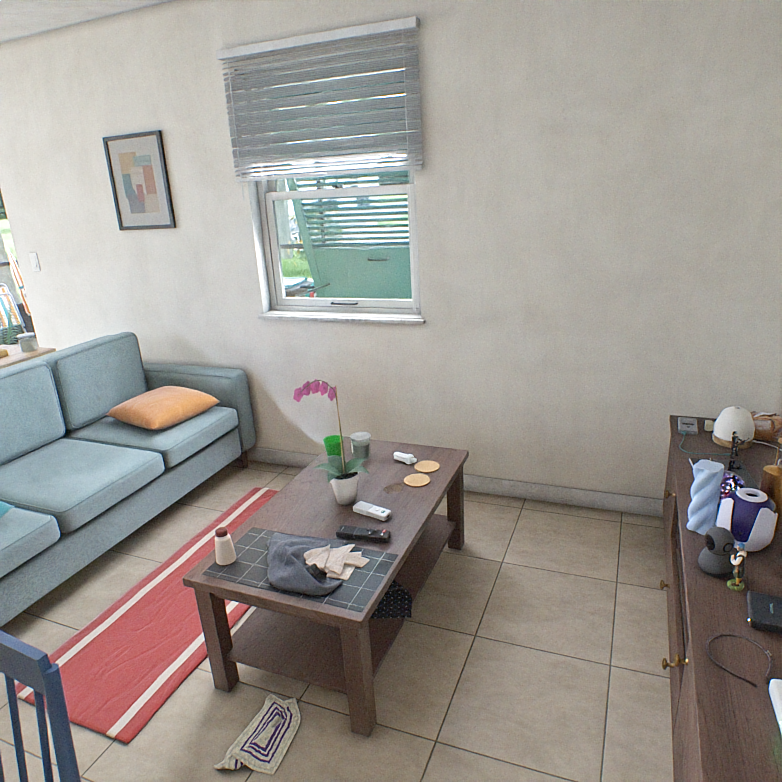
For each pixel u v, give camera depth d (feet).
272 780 5.340
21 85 10.959
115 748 5.728
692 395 8.335
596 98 7.583
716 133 7.219
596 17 7.286
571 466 9.363
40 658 2.976
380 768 5.401
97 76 10.270
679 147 7.417
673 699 5.239
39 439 9.193
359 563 5.906
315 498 7.237
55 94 10.733
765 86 6.877
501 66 7.872
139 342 11.940
